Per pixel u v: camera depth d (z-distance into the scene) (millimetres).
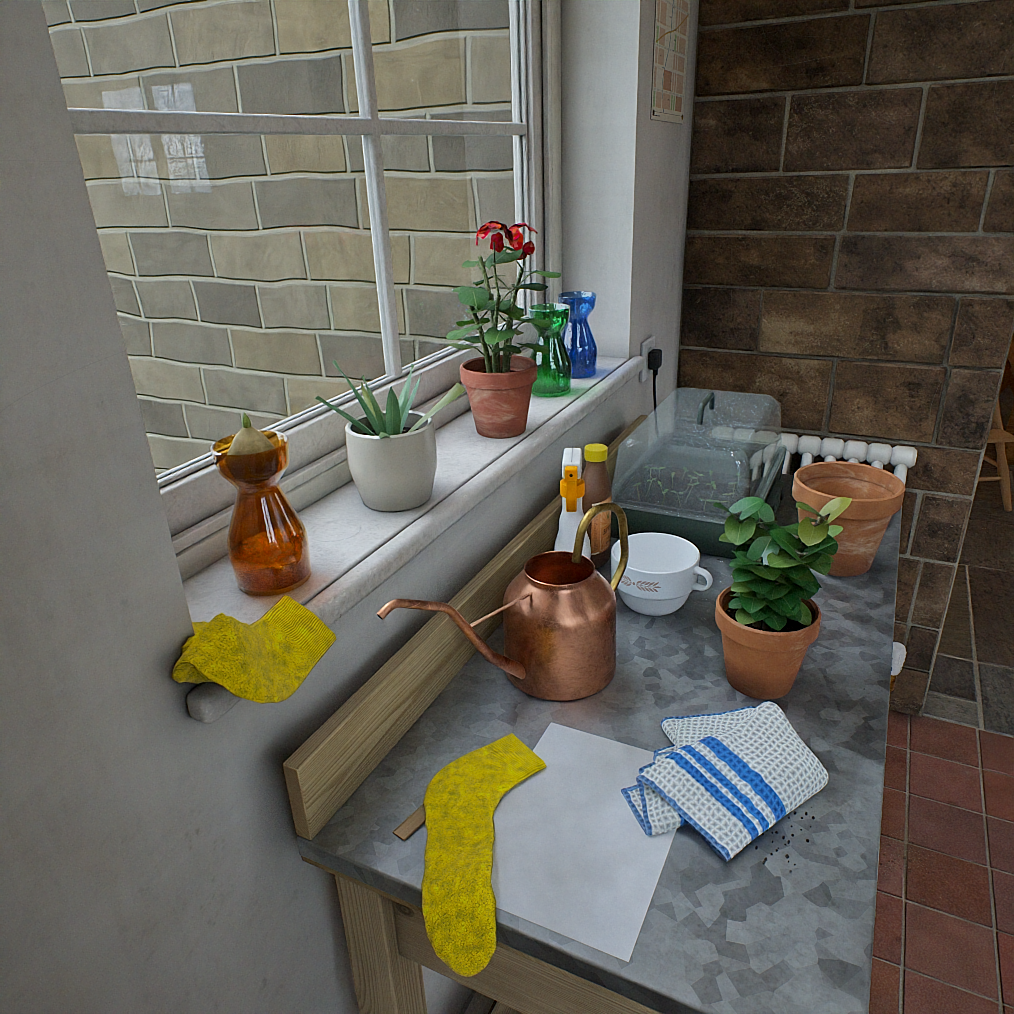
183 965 683
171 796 639
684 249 1840
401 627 930
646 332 1663
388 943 794
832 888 668
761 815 716
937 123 1527
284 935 813
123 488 551
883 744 825
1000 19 1427
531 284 1072
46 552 506
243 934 751
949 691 2123
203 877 688
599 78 1397
